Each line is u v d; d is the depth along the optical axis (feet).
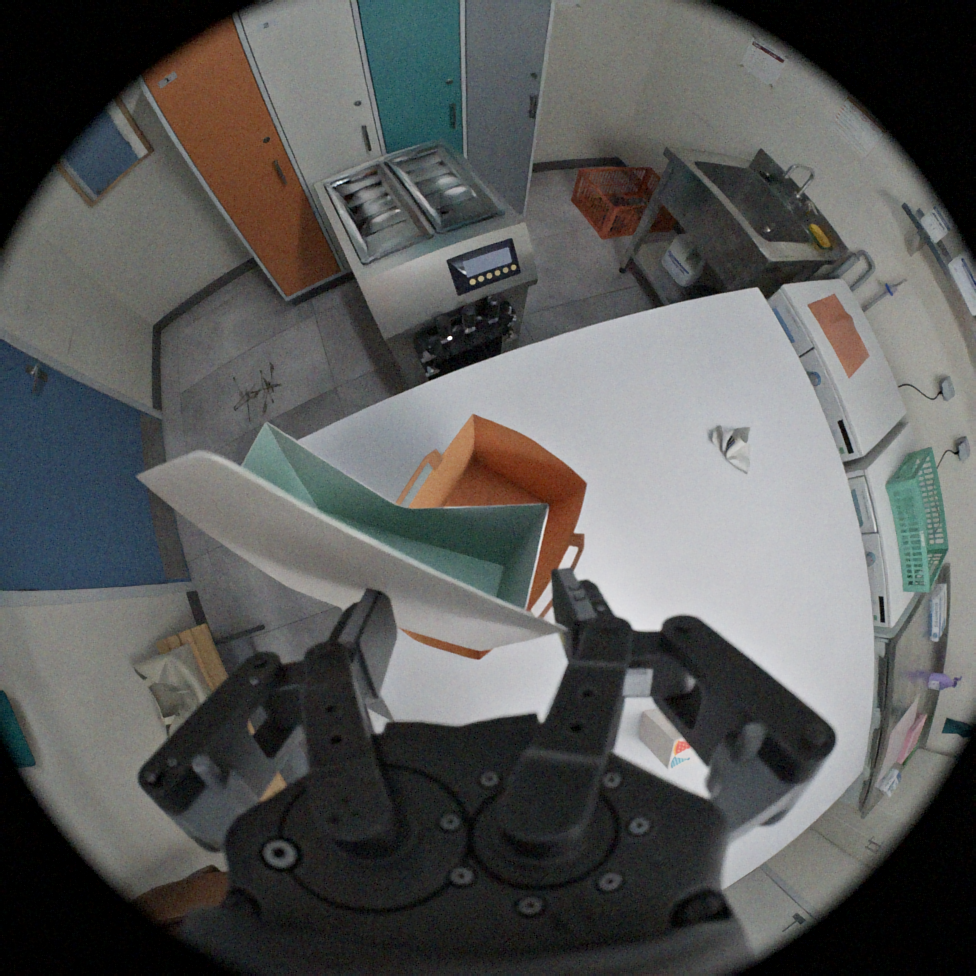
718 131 3.318
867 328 2.841
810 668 2.362
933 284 1.404
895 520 2.498
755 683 0.195
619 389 2.610
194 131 1.652
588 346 2.646
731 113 2.759
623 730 2.322
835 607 2.430
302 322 5.618
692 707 0.262
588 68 3.366
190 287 5.227
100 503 3.401
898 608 2.419
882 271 2.252
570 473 1.668
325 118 2.481
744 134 2.913
